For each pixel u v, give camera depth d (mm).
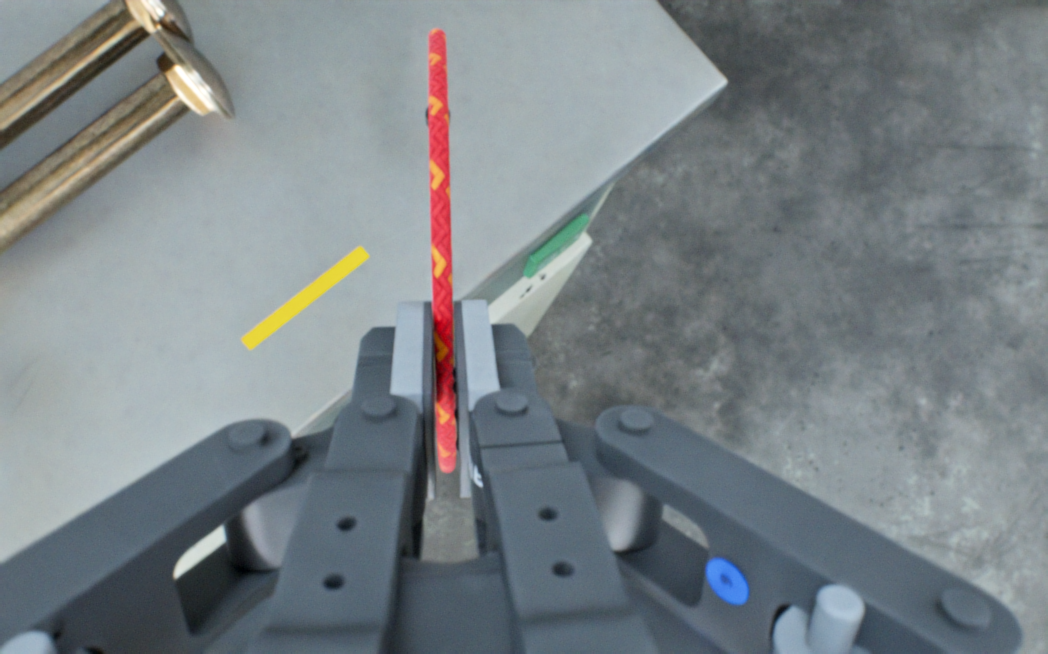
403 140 332
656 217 1159
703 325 1142
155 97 297
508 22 344
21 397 305
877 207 1191
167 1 298
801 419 1136
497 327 157
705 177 1174
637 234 1152
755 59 1207
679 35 350
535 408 123
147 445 307
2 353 307
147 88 298
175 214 320
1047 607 1129
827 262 1172
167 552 98
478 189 332
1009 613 89
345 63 335
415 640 85
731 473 110
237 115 328
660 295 1143
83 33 299
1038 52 1251
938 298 1179
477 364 137
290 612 81
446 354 157
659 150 1173
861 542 99
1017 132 1228
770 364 1143
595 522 93
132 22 303
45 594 89
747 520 102
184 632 105
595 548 90
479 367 136
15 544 298
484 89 339
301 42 334
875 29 1232
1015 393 1169
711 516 105
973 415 1159
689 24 1205
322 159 328
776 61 1209
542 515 96
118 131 296
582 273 1137
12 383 306
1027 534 1142
